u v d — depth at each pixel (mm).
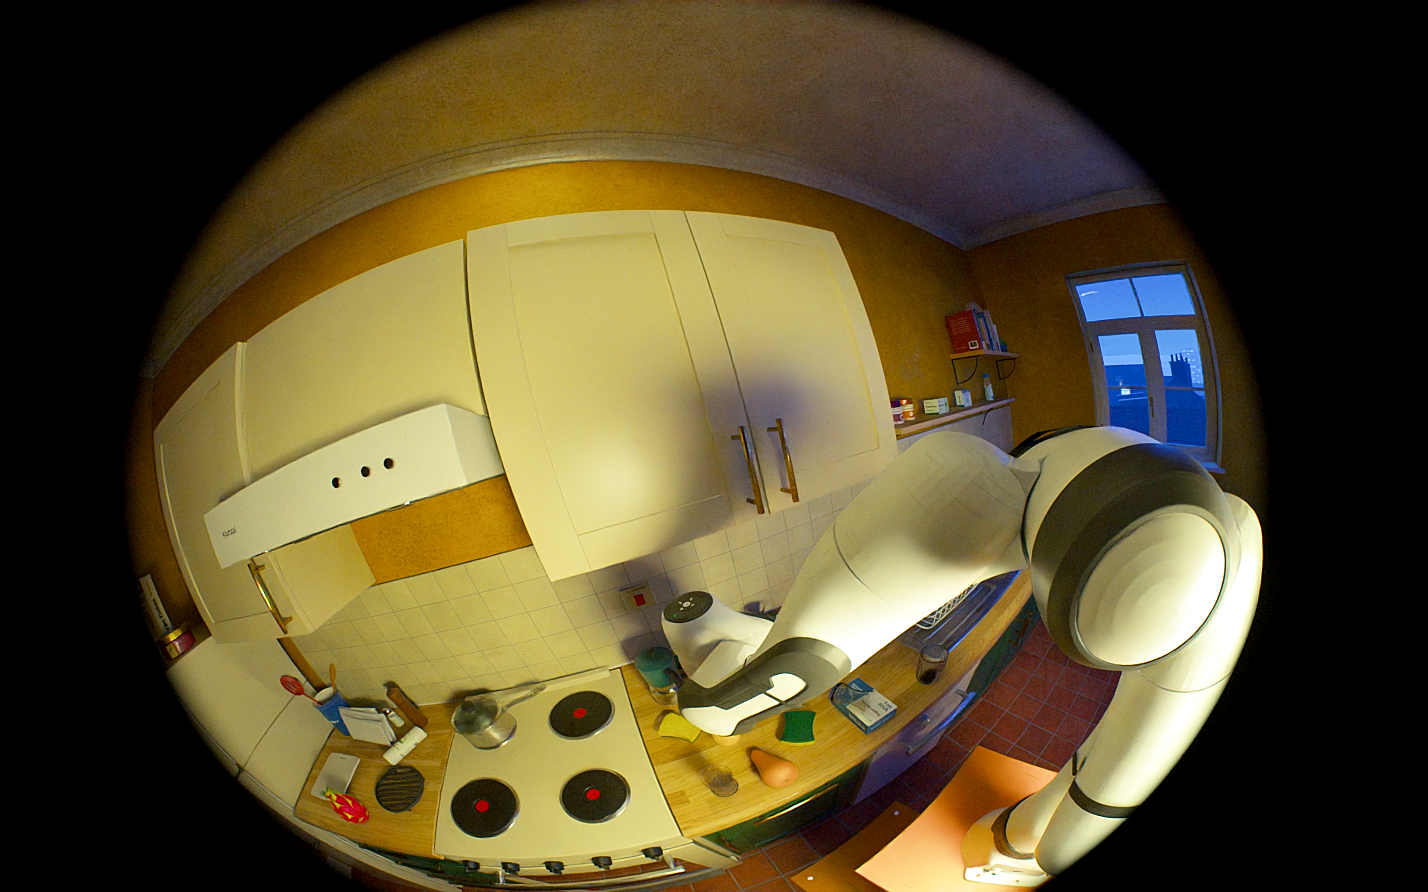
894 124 431
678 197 731
